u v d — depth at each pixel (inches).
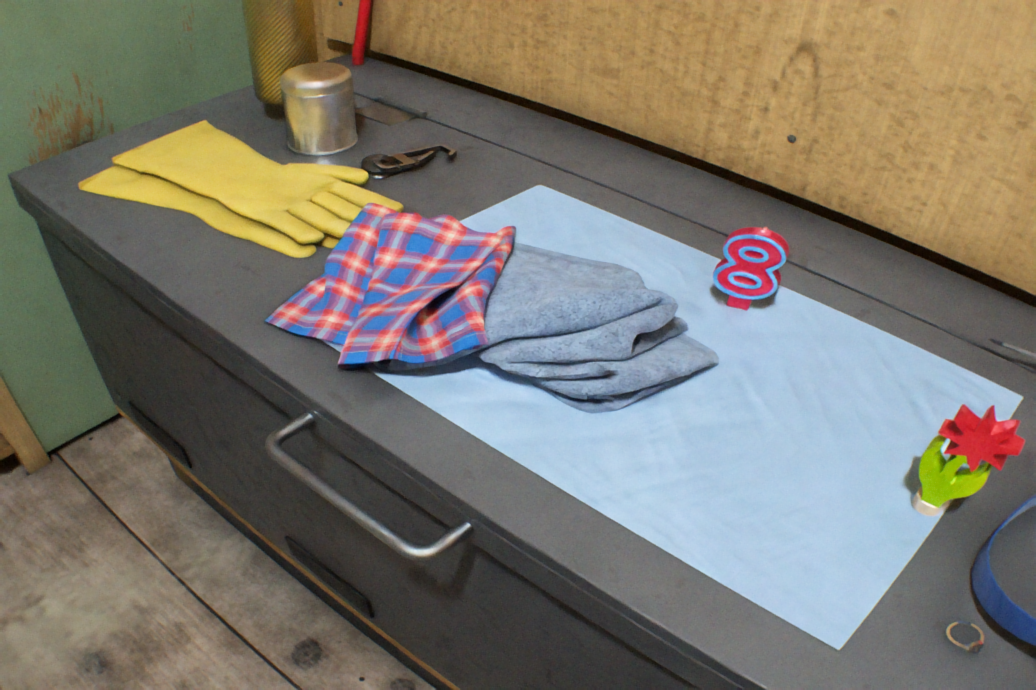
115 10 35.78
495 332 21.95
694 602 17.11
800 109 27.56
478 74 36.49
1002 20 21.23
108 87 38.00
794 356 23.32
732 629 16.59
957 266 27.74
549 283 23.74
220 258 26.39
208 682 37.26
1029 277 25.31
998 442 16.50
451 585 24.26
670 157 33.42
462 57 36.48
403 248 25.70
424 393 21.81
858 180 27.69
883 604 17.00
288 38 30.97
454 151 31.56
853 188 28.00
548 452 20.34
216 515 45.36
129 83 38.75
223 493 36.45
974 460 17.15
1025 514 18.90
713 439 20.79
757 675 15.72
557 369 21.12
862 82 25.45
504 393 21.89
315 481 20.50
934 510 18.66
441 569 23.99
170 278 25.50
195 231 27.62
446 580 24.27
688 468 20.03
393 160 31.11
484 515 18.88
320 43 43.63
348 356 21.93
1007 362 23.41
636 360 21.71
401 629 30.62
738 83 28.53
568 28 31.84
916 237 27.42
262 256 26.50
